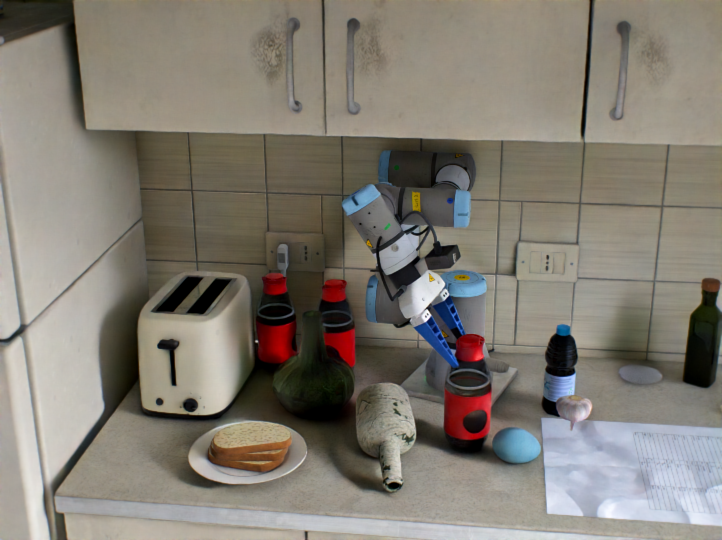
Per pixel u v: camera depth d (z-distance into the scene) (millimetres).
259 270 2095
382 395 1694
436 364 1910
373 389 1710
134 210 2001
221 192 2046
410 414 1689
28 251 1550
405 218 1654
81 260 1752
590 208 1957
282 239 2054
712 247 1953
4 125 1458
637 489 1618
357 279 2074
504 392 1925
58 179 1646
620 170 1924
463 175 1844
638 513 1558
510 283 2034
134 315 2026
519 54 1546
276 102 1622
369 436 1662
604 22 1513
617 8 1504
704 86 1527
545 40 1534
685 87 1531
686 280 1984
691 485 1628
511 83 1563
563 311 2040
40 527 1633
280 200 2035
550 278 2009
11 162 1483
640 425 1805
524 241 1996
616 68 1535
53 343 1653
